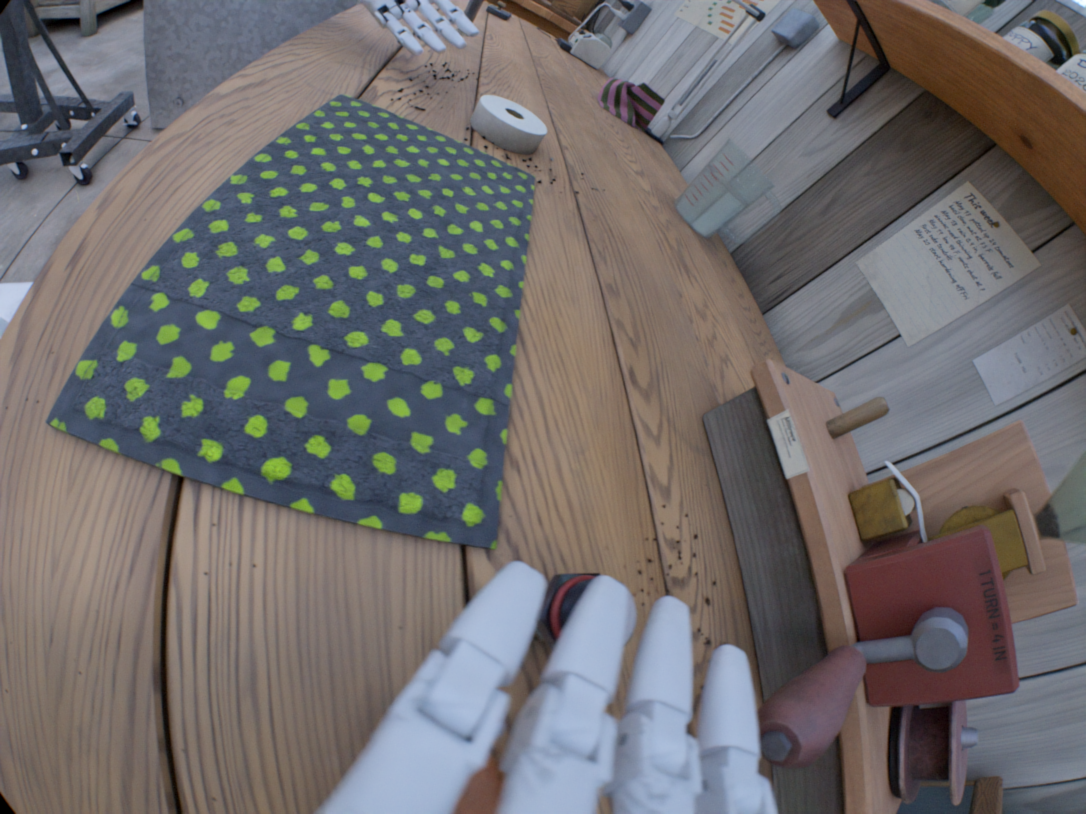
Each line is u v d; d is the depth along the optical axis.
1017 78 0.115
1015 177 0.201
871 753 0.113
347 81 0.239
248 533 0.100
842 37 0.351
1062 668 0.121
